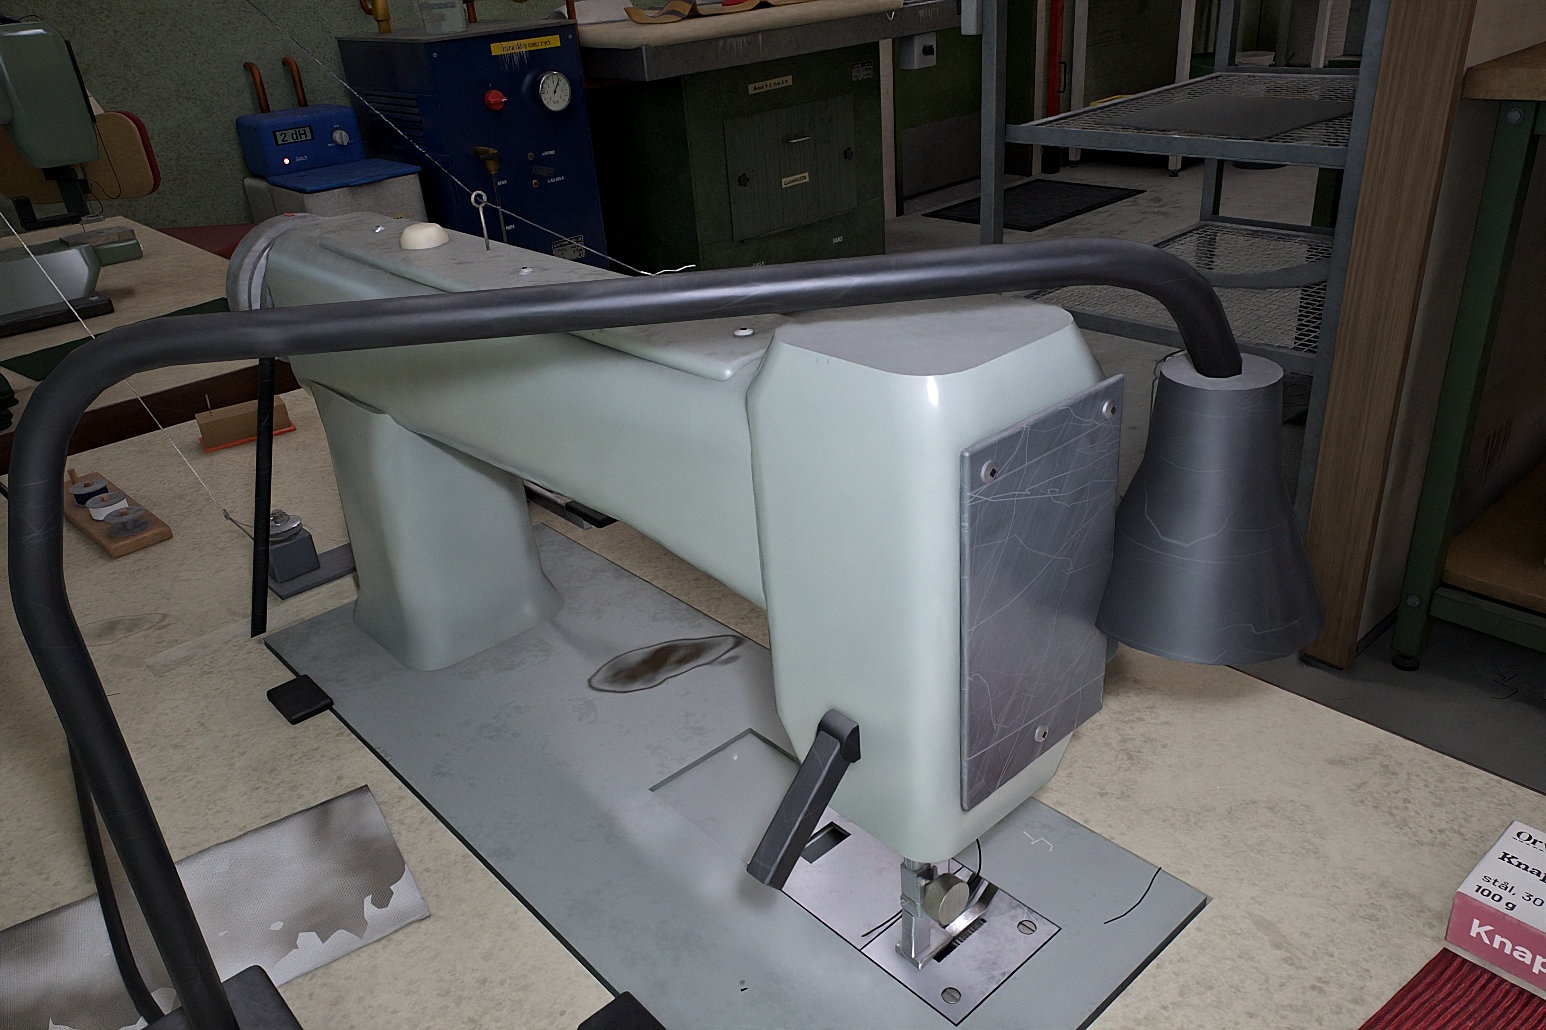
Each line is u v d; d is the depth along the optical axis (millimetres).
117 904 490
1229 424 315
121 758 326
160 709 620
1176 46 5790
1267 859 464
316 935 465
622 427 400
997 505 298
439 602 625
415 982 442
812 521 329
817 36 3268
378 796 541
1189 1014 403
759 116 3361
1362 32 2312
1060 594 332
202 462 929
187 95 2959
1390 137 1481
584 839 503
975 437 290
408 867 498
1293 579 331
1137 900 449
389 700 609
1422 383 1690
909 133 4932
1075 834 483
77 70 1329
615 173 3538
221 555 778
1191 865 464
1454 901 415
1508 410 2003
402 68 2899
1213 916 441
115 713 620
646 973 436
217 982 369
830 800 382
